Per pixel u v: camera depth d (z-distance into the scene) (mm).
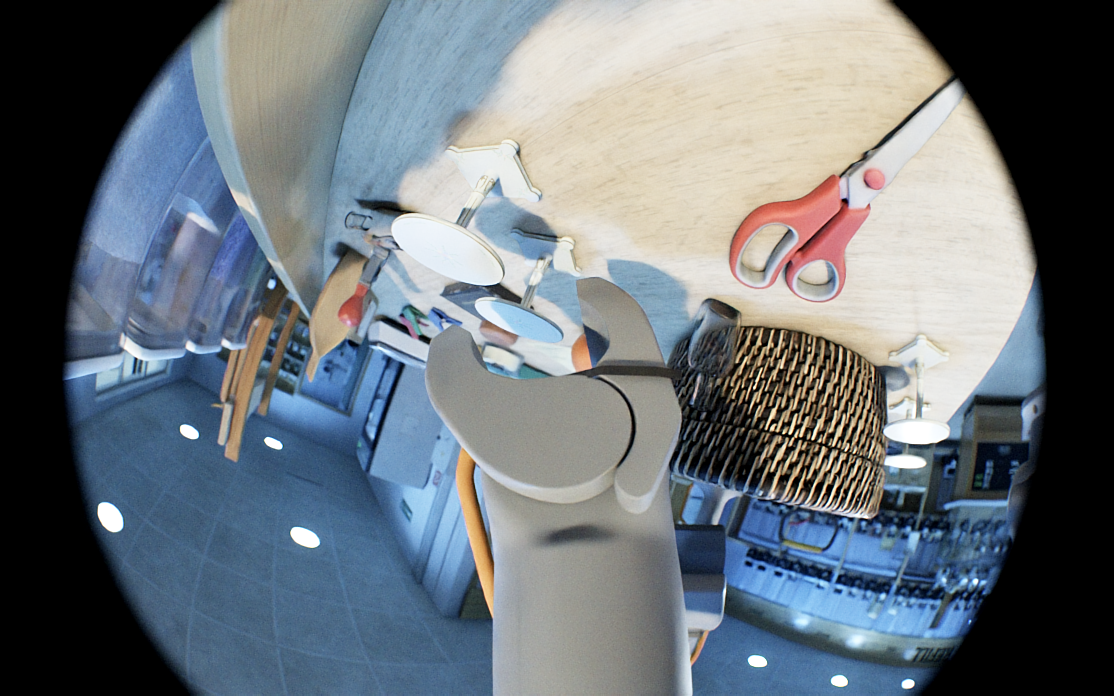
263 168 85
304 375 4767
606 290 158
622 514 91
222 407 461
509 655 68
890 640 1010
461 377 129
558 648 64
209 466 1872
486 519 2361
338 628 1315
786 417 192
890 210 79
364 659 1163
